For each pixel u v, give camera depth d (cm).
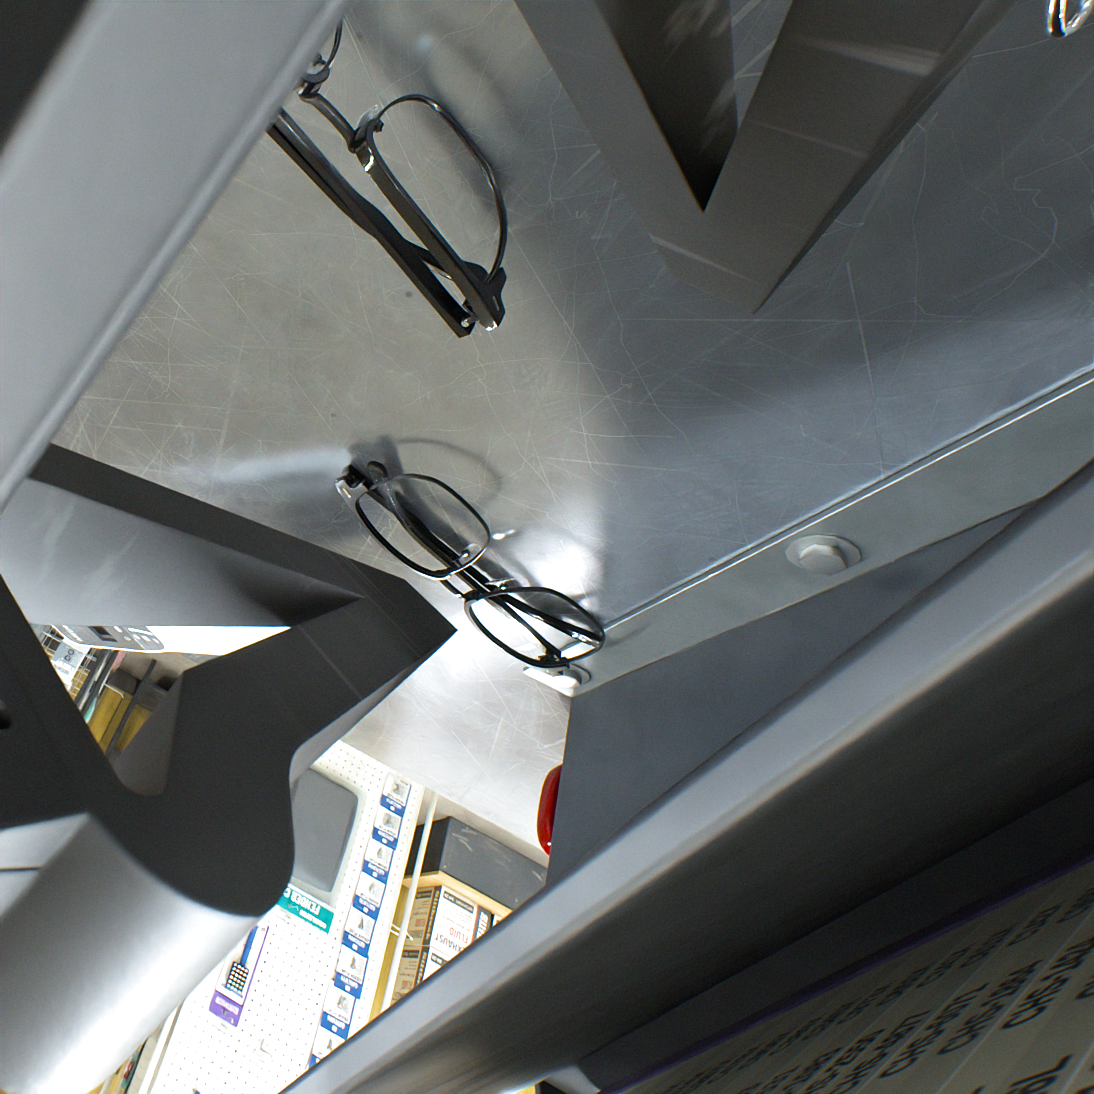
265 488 37.9
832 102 5.7
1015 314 18.6
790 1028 17.8
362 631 8.4
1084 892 13.8
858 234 18.8
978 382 20.0
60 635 378.5
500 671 40.4
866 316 20.1
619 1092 24.7
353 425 31.8
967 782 8.6
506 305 24.6
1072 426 19.5
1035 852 18.4
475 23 19.2
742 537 27.1
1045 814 17.9
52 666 5.1
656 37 6.9
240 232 27.2
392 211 24.0
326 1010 215.6
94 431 41.1
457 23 19.4
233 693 6.0
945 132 16.7
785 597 27.8
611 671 35.6
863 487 23.6
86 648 232.8
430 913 312.8
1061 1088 6.9
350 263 26.1
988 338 19.2
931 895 19.8
